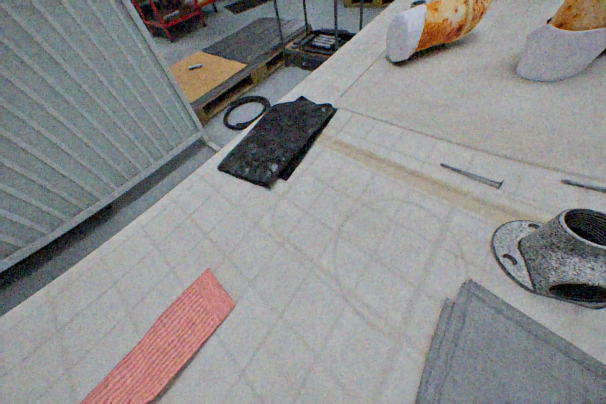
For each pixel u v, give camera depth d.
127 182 1.485
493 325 0.176
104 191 1.421
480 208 0.240
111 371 0.203
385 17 0.614
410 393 0.164
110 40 1.215
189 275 0.249
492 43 0.432
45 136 1.171
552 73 0.331
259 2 4.457
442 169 0.278
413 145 0.311
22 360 0.229
